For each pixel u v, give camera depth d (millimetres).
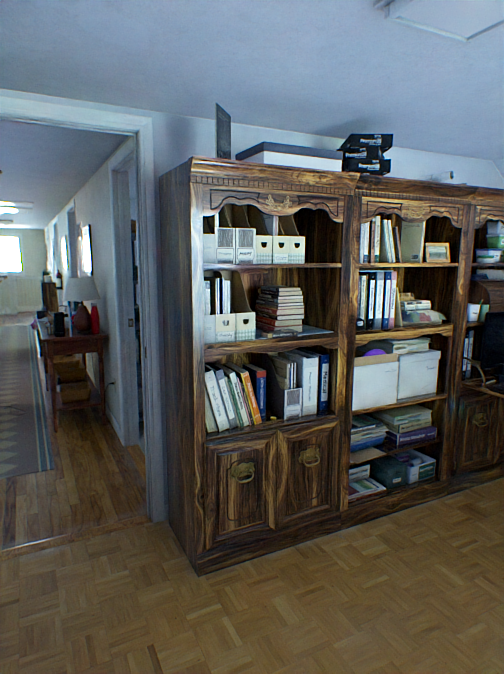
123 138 2658
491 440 2886
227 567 2135
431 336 2776
